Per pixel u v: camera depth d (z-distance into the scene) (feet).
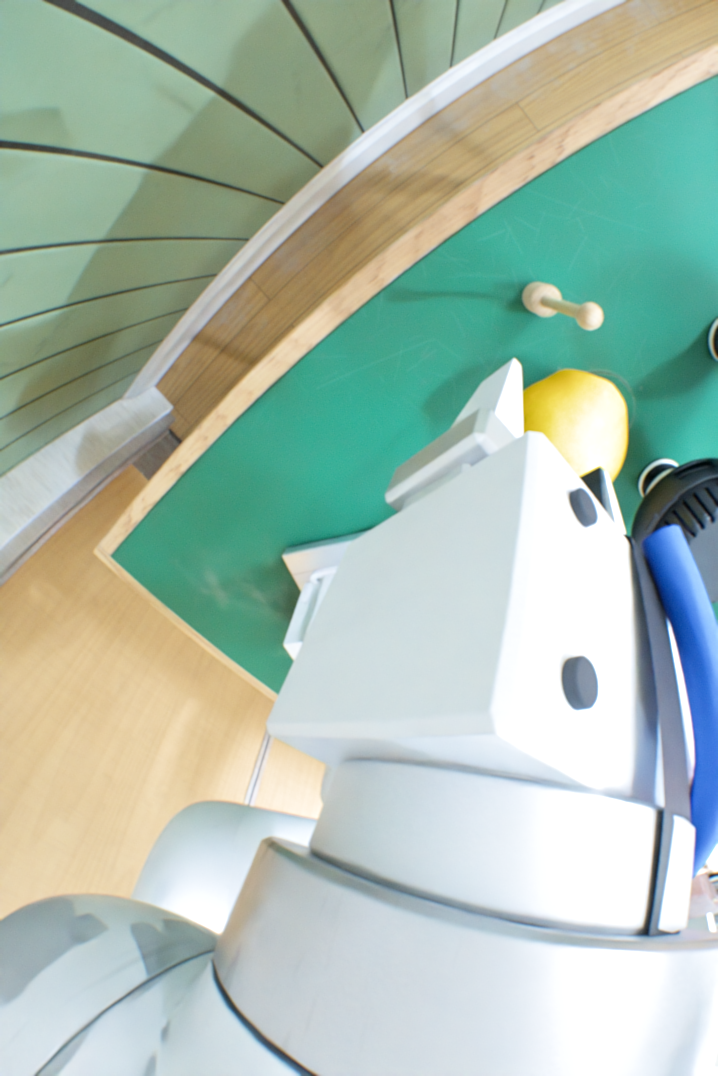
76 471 2.474
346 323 0.916
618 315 0.813
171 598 1.521
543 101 1.929
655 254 0.720
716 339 0.760
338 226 2.616
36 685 1.825
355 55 1.082
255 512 1.245
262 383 1.021
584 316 0.533
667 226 0.679
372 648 0.195
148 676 2.421
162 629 2.674
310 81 1.107
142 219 1.233
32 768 1.595
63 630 2.101
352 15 0.832
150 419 3.255
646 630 0.206
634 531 0.846
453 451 0.261
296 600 1.430
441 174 2.334
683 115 0.530
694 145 0.561
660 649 0.189
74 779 1.740
